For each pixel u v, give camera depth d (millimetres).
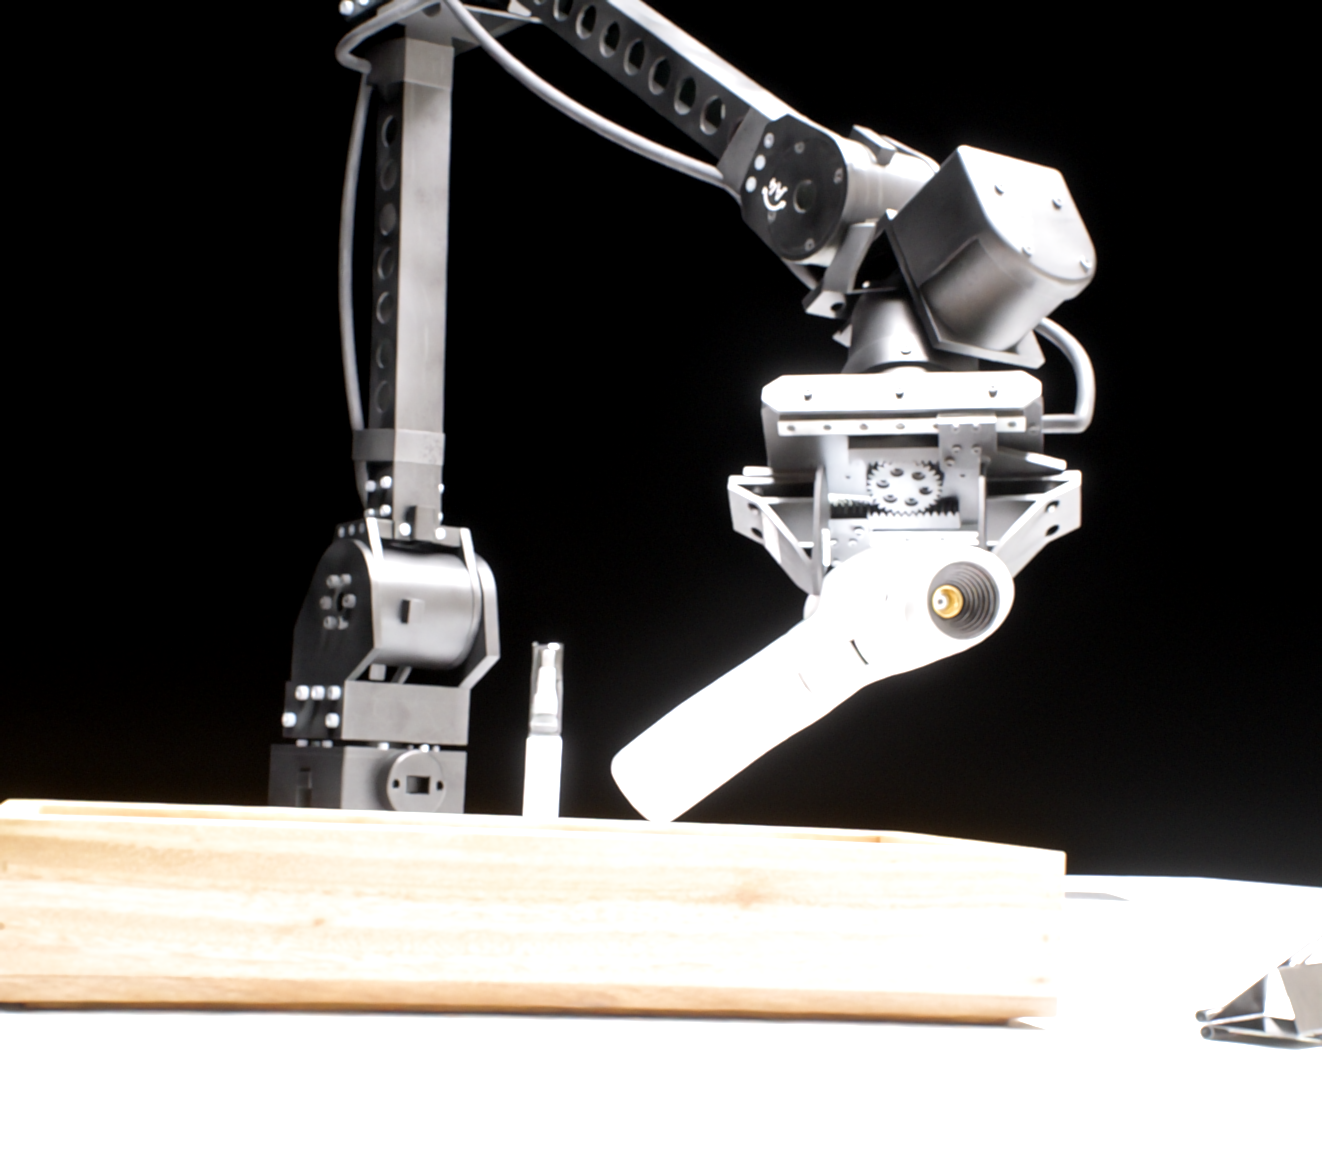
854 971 679
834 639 923
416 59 1401
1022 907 692
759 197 1089
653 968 665
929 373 989
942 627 895
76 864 629
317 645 1376
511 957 656
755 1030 653
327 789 1350
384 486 1372
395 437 1370
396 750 1361
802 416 966
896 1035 657
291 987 641
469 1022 641
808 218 1059
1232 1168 455
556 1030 631
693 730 925
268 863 641
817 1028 665
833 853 679
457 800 1387
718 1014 680
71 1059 536
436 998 651
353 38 1344
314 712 1372
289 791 1383
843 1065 583
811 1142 459
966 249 978
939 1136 475
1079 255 988
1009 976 690
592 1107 492
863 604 918
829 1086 542
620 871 664
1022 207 984
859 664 921
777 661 929
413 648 1359
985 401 946
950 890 687
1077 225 1001
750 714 924
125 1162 407
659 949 666
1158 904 1511
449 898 653
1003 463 958
